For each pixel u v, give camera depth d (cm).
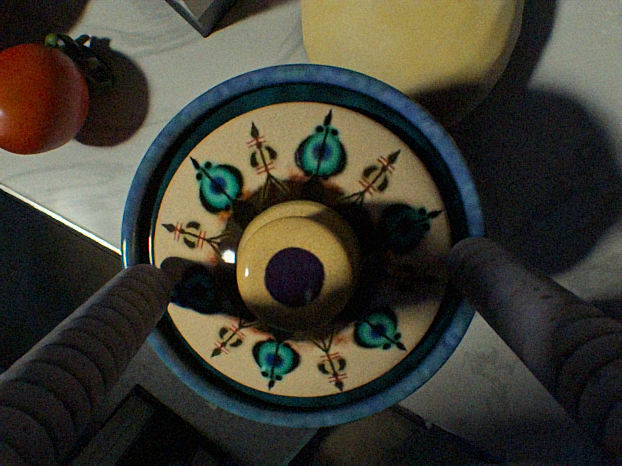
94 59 28.4
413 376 15.0
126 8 30.0
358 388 15.6
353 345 13.8
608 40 29.4
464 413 32.5
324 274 10.9
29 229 127.0
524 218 30.8
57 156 31.3
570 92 29.8
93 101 30.8
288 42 30.0
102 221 31.7
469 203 14.3
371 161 13.4
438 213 13.9
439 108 25.1
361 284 13.0
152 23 30.1
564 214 30.7
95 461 79.6
